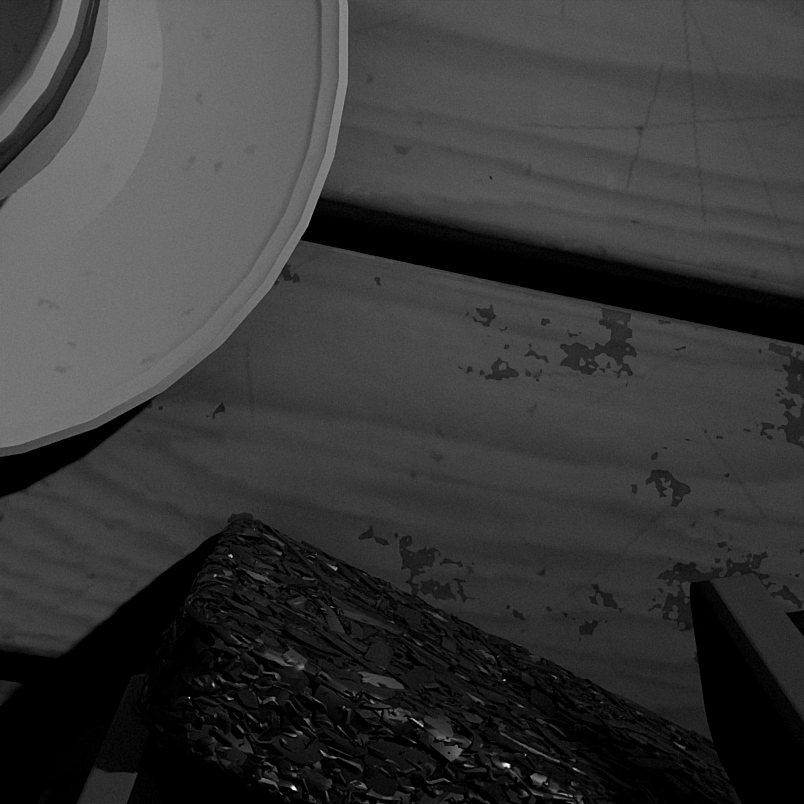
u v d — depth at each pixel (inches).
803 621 5.18
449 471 7.45
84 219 7.13
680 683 7.57
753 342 7.57
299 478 7.39
